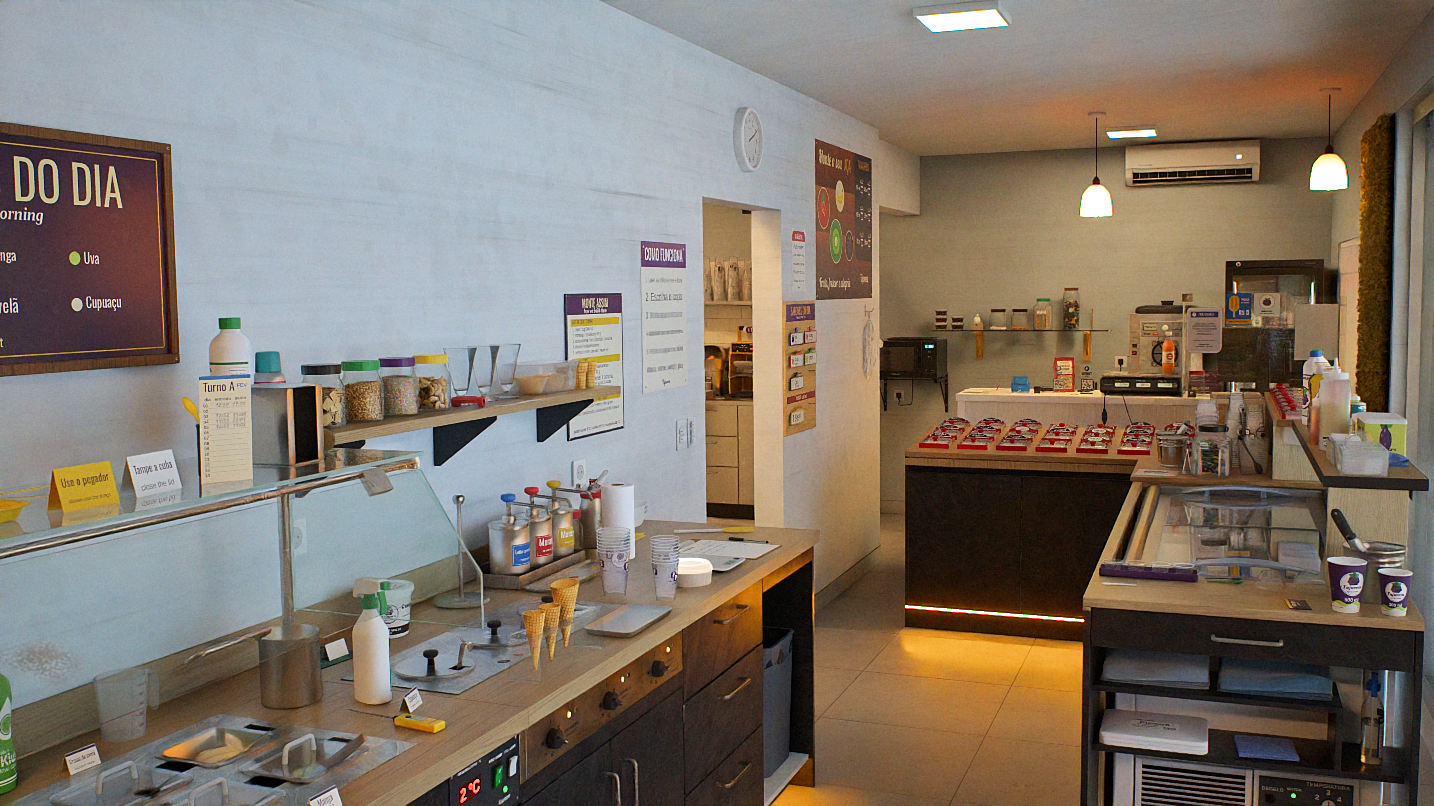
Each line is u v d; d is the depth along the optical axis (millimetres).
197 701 2535
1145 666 3409
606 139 4350
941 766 4532
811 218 6545
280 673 2477
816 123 6599
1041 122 7564
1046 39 5035
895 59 5444
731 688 3591
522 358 3850
